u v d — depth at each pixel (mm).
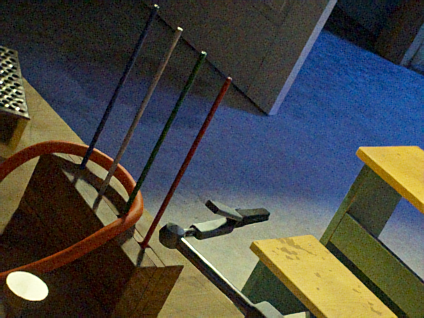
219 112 3171
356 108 3733
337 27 4470
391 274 2094
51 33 3113
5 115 615
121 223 545
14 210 603
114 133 2756
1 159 635
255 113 3288
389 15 4570
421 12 4305
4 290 505
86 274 559
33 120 701
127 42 3312
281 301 2226
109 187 586
